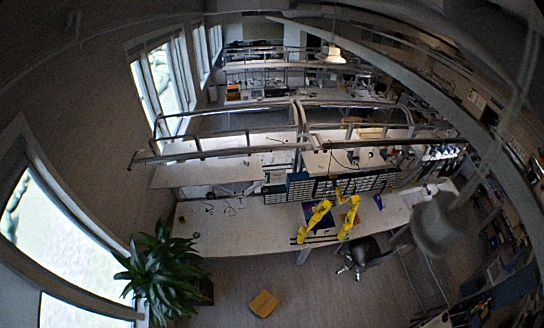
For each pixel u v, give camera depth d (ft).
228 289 8.683
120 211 5.499
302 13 15.761
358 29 21.666
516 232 7.427
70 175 3.262
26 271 1.207
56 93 2.520
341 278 8.935
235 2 14.192
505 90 9.333
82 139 3.778
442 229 0.791
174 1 9.338
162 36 8.890
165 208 9.444
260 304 7.642
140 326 4.812
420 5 0.560
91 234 4.219
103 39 3.936
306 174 8.525
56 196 2.978
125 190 5.998
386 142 5.589
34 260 1.717
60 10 1.572
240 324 7.386
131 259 3.402
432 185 9.731
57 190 2.875
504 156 0.956
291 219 8.660
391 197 9.297
